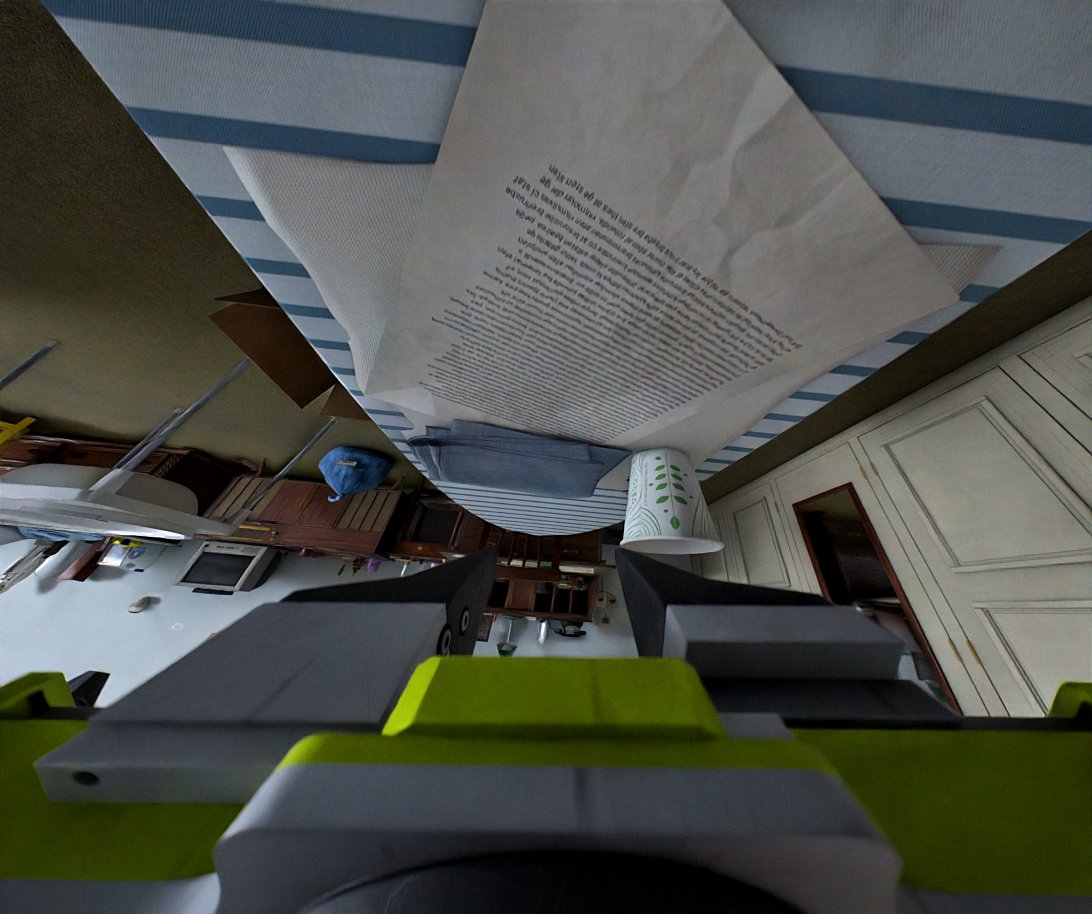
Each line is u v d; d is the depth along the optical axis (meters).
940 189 0.123
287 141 0.126
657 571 0.098
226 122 0.122
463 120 0.114
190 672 0.053
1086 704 0.059
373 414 0.310
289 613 0.068
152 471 2.309
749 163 0.120
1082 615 0.789
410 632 0.062
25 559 2.248
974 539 1.006
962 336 1.041
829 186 0.124
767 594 0.079
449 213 0.142
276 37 0.102
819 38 0.094
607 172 0.125
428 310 0.192
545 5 0.092
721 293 0.167
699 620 0.066
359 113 0.117
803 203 0.129
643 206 0.134
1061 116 0.104
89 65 0.646
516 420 0.296
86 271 1.093
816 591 1.516
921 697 0.058
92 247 1.010
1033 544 0.886
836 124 0.109
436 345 0.218
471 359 0.227
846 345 0.189
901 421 1.280
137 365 1.560
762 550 1.909
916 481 1.189
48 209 0.914
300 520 2.256
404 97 0.112
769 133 0.112
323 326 0.212
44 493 0.989
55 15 0.102
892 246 0.140
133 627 2.171
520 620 2.371
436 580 0.088
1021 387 0.970
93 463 2.325
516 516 0.607
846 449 1.493
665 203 0.133
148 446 1.102
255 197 0.145
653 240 0.146
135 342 1.406
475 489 0.485
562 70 0.103
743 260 0.151
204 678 0.052
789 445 1.729
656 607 0.078
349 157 0.129
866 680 0.061
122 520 1.084
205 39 0.104
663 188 0.128
